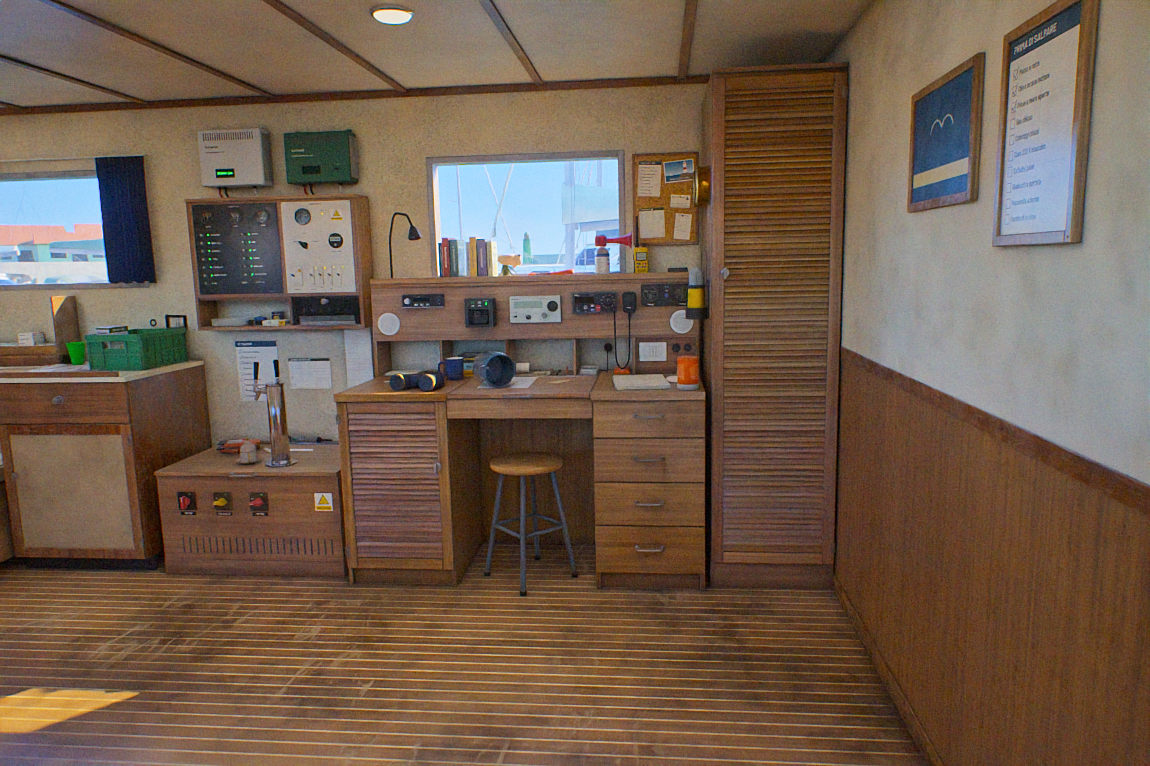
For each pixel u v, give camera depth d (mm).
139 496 3275
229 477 3227
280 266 3475
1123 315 1128
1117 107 1139
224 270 3504
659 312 3316
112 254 3660
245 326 3543
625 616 2825
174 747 2106
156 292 3715
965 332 1707
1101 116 1180
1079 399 1248
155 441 3377
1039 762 1389
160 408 3413
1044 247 1357
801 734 2100
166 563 3313
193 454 3653
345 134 3411
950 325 1794
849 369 2741
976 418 1642
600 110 3385
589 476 3519
